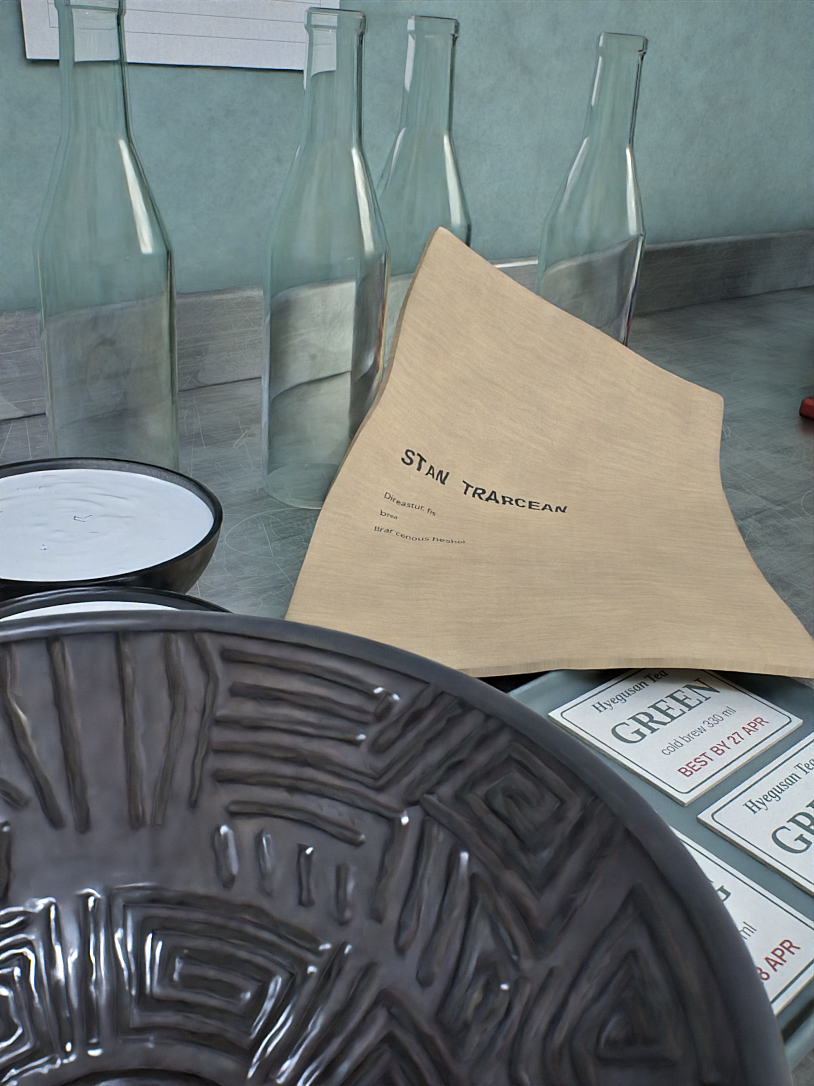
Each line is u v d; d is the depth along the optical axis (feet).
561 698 1.286
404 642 1.362
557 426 1.908
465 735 0.721
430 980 0.687
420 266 1.796
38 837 0.743
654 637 1.328
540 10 2.489
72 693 0.759
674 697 1.298
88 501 1.367
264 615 1.431
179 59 1.969
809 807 1.131
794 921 0.982
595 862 0.628
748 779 1.166
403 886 0.723
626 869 0.614
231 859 0.762
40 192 1.909
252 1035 0.711
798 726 1.273
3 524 1.293
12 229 1.902
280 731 0.770
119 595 1.145
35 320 1.938
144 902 0.749
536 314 1.921
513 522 1.725
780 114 3.265
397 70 2.298
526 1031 0.621
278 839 0.762
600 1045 0.573
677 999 0.546
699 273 3.221
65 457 1.449
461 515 1.721
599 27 2.632
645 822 0.609
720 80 3.015
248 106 2.105
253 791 0.769
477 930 0.679
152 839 0.764
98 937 0.739
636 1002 0.570
